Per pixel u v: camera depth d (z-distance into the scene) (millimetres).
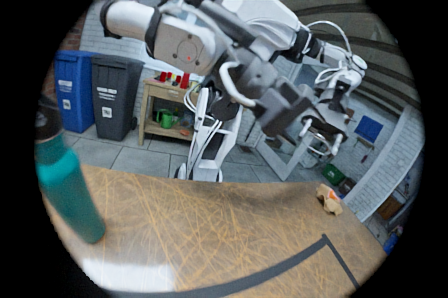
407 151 987
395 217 1689
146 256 184
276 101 128
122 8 125
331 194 559
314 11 961
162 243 223
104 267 124
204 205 358
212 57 161
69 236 121
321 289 193
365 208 1419
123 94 1101
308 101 192
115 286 107
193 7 306
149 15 140
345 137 246
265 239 319
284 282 213
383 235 1410
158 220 264
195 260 218
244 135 2564
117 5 122
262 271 233
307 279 222
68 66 693
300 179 2326
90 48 1024
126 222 222
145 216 257
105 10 121
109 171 304
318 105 295
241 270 226
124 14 131
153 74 1554
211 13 137
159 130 1559
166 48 148
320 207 536
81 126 1087
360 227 469
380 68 1051
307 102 193
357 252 317
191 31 129
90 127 1289
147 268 165
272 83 190
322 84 341
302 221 423
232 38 162
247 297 172
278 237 336
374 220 1835
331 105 274
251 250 279
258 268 238
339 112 271
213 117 476
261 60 172
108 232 182
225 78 117
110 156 1125
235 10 259
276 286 202
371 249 333
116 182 289
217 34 112
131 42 1226
